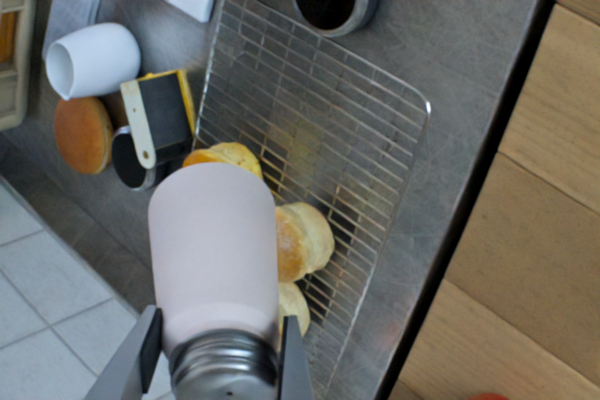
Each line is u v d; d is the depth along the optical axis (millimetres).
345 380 779
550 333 608
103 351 838
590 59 521
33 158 1064
